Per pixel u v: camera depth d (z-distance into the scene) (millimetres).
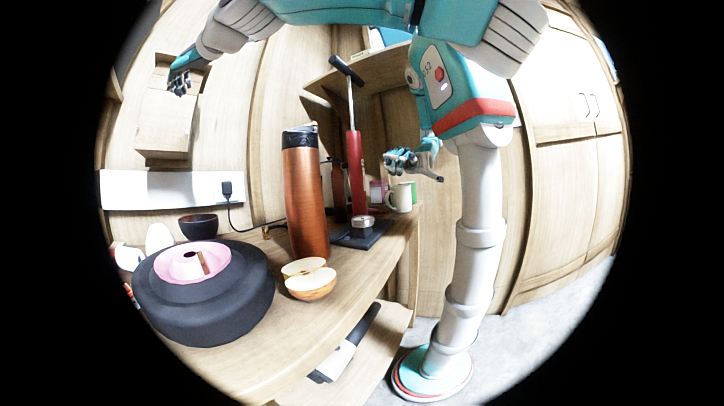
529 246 399
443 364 144
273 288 129
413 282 619
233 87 404
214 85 331
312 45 818
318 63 873
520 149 499
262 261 149
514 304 364
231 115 408
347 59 982
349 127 888
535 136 439
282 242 313
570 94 255
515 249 466
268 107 558
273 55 560
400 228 375
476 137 216
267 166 542
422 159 336
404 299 738
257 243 289
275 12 65
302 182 234
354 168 370
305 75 765
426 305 665
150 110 81
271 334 66
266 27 81
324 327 91
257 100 473
